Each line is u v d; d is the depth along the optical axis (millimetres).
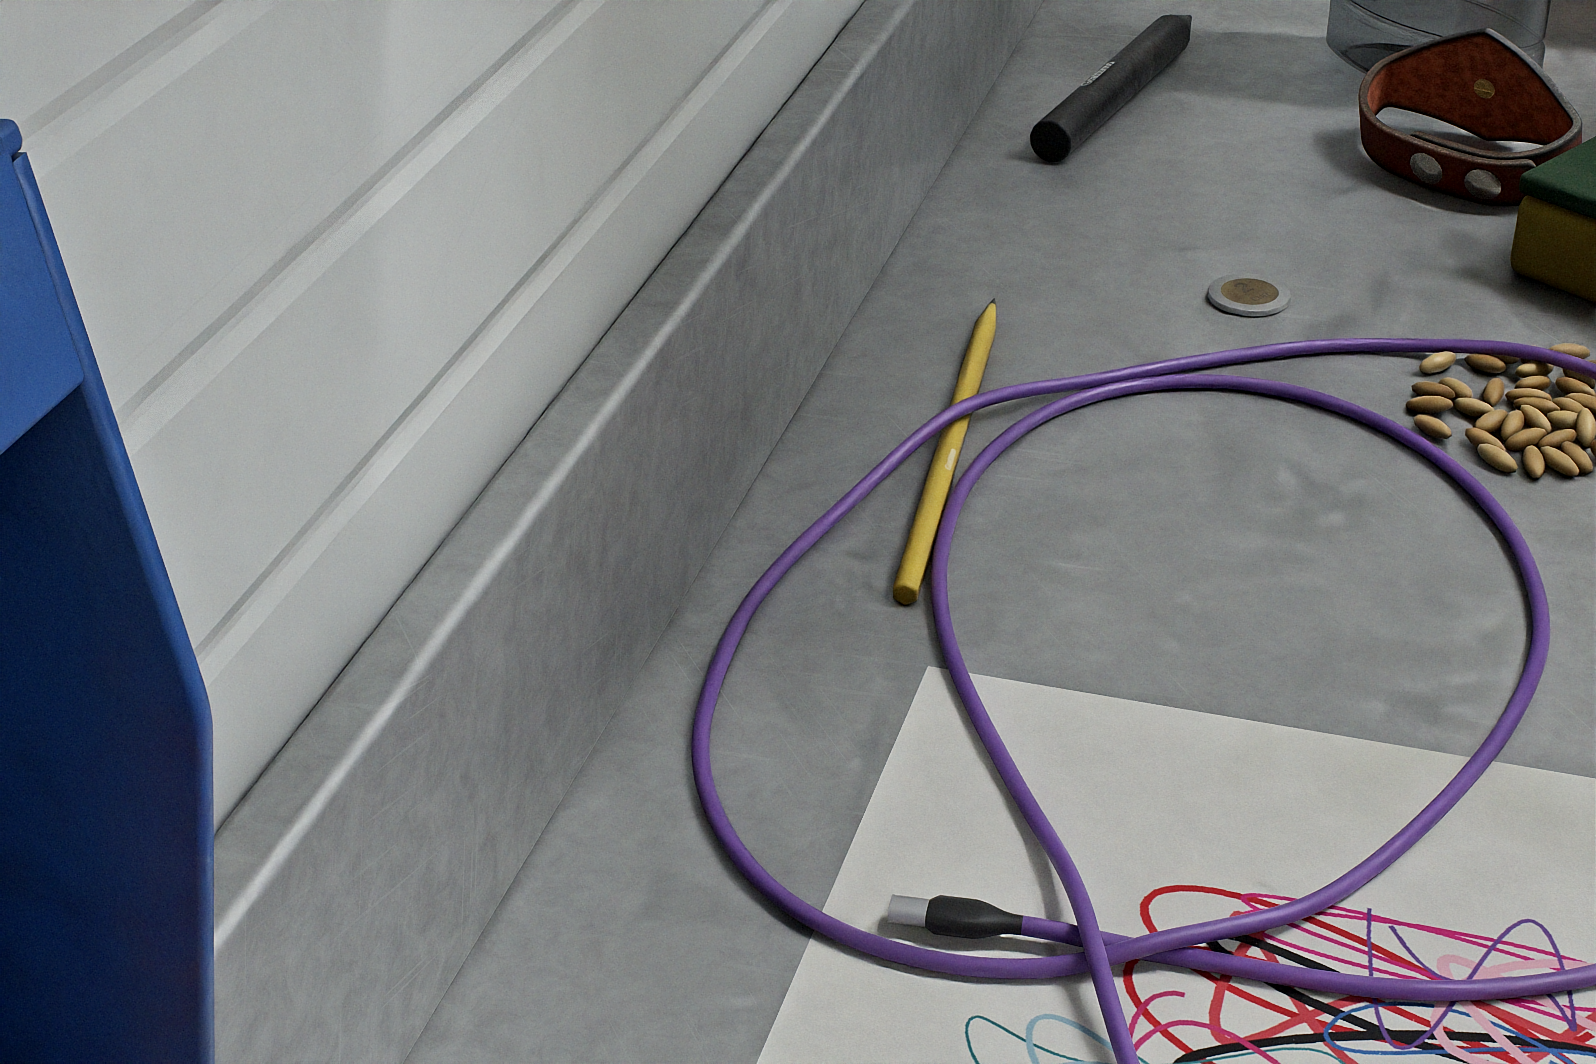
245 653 403
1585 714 552
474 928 486
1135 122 848
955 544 617
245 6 372
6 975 242
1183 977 480
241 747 406
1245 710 555
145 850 225
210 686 392
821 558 612
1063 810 525
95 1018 241
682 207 593
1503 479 641
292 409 406
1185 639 580
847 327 719
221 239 374
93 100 336
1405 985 471
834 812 525
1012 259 757
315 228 404
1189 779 533
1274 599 594
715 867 510
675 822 523
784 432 666
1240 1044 464
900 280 745
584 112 518
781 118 654
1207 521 625
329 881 414
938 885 504
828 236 677
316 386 413
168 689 212
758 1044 466
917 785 533
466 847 475
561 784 525
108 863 227
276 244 392
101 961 236
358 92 412
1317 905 491
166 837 223
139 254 351
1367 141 811
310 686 429
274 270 393
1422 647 576
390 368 442
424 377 457
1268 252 759
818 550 615
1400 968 481
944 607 585
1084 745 544
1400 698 558
